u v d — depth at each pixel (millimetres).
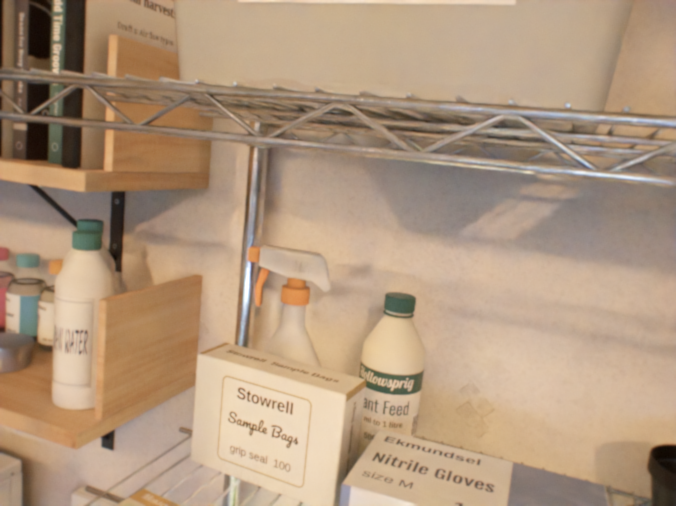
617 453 717
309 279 690
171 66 760
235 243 874
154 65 731
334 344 835
